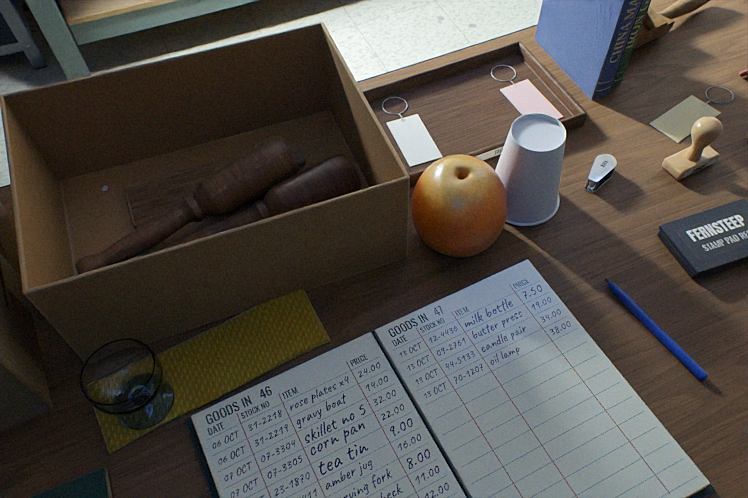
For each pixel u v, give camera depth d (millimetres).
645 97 924
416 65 971
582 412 646
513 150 732
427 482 609
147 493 624
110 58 2192
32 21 2299
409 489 606
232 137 884
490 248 779
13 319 666
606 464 618
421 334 696
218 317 723
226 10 2338
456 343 690
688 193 824
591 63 895
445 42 2228
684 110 906
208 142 879
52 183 807
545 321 704
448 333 697
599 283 750
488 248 779
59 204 804
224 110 849
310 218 650
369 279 756
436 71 934
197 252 627
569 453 623
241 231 627
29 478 635
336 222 671
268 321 721
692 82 939
